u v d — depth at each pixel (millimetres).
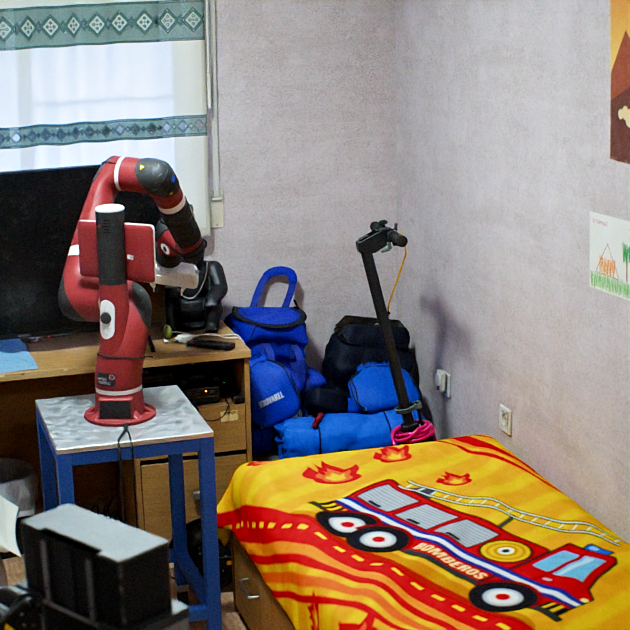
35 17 4775
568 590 3432
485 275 4633
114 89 4907
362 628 3309
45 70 4820
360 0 5152
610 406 3868
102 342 4006
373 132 5294
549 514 3927
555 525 3855
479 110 4548
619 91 3645
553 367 4200
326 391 5067
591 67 3782
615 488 3877
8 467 5068
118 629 1897
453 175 4817
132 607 1902
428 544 3727
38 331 4748
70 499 3873
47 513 2034
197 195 5073
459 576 3554
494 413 4664
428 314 5174
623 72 3612
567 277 4055
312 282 5369
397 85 5258
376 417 5006
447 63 4768
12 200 4614
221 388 4952
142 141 4956
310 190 5278
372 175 5335
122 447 3892
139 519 4820
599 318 3886
